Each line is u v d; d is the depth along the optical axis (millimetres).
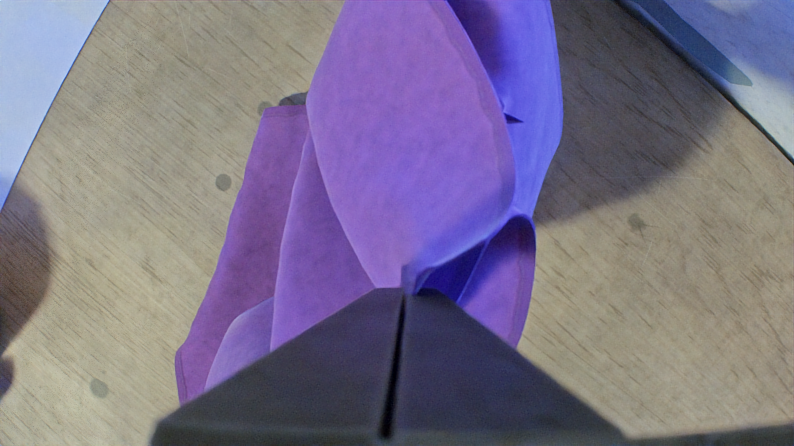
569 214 267
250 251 271
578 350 274
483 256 161
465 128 149
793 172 257
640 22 266
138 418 294
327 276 188
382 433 51
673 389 273
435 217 141
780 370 269
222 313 273
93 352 291
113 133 277
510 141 136
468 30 162
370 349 76
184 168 277
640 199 264
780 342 267
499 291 162
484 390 58
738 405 272
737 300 266
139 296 286
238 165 275
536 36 166
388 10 163
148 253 283
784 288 264
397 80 165
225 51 269
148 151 277
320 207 204
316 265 192
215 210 278
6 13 273
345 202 169
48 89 276
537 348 275
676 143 260
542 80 175
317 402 54
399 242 146
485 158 140
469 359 71
